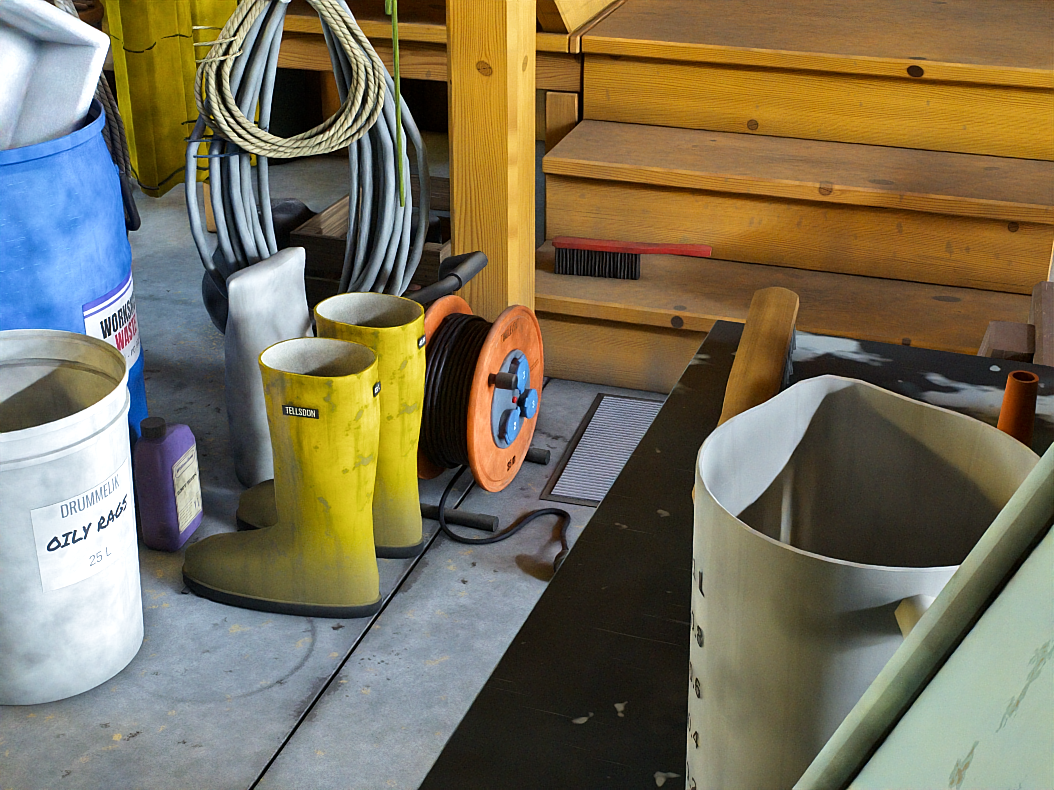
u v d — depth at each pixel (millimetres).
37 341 2015
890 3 3288
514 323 2315
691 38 2989
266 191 2424
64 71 2228
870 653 455
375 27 3128
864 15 3179
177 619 2109
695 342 2686
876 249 2770
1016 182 2735
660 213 2872
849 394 557
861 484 564
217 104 2288
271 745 1866
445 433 2290
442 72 3167
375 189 2458
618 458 2520
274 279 2315
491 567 2229
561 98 3103
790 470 563
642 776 578
